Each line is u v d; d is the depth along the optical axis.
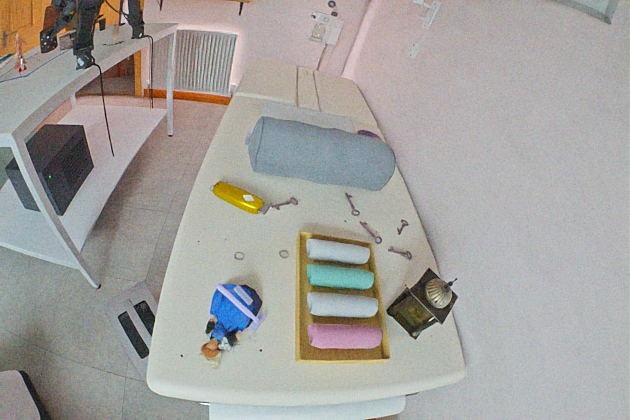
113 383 0.739
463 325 0.623
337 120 1.095
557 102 0.385
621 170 0.246
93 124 1.316
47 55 0.624
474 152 0.669
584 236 0.332
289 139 0.677
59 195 0.830
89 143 1.203
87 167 1.041
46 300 0.794
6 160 0.893
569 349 0.311
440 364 0.524
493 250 0.573
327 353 0.481
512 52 0.493
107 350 0.814
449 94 0.782
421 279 0.530
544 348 0.370
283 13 1.687
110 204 1.261
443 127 0.814
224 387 0.387
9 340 0.563
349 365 0.478
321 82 1.453
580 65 0.298
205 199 0.641
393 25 1.215
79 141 0.912
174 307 0.450
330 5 1.184
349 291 0.590
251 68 1.335
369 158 0.745
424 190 0.898
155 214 1.328
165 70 1.852
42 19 0.849
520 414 0.360
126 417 0.673
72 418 0.547
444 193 0.791
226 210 0.639
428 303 0.493
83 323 0.832
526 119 0.483
